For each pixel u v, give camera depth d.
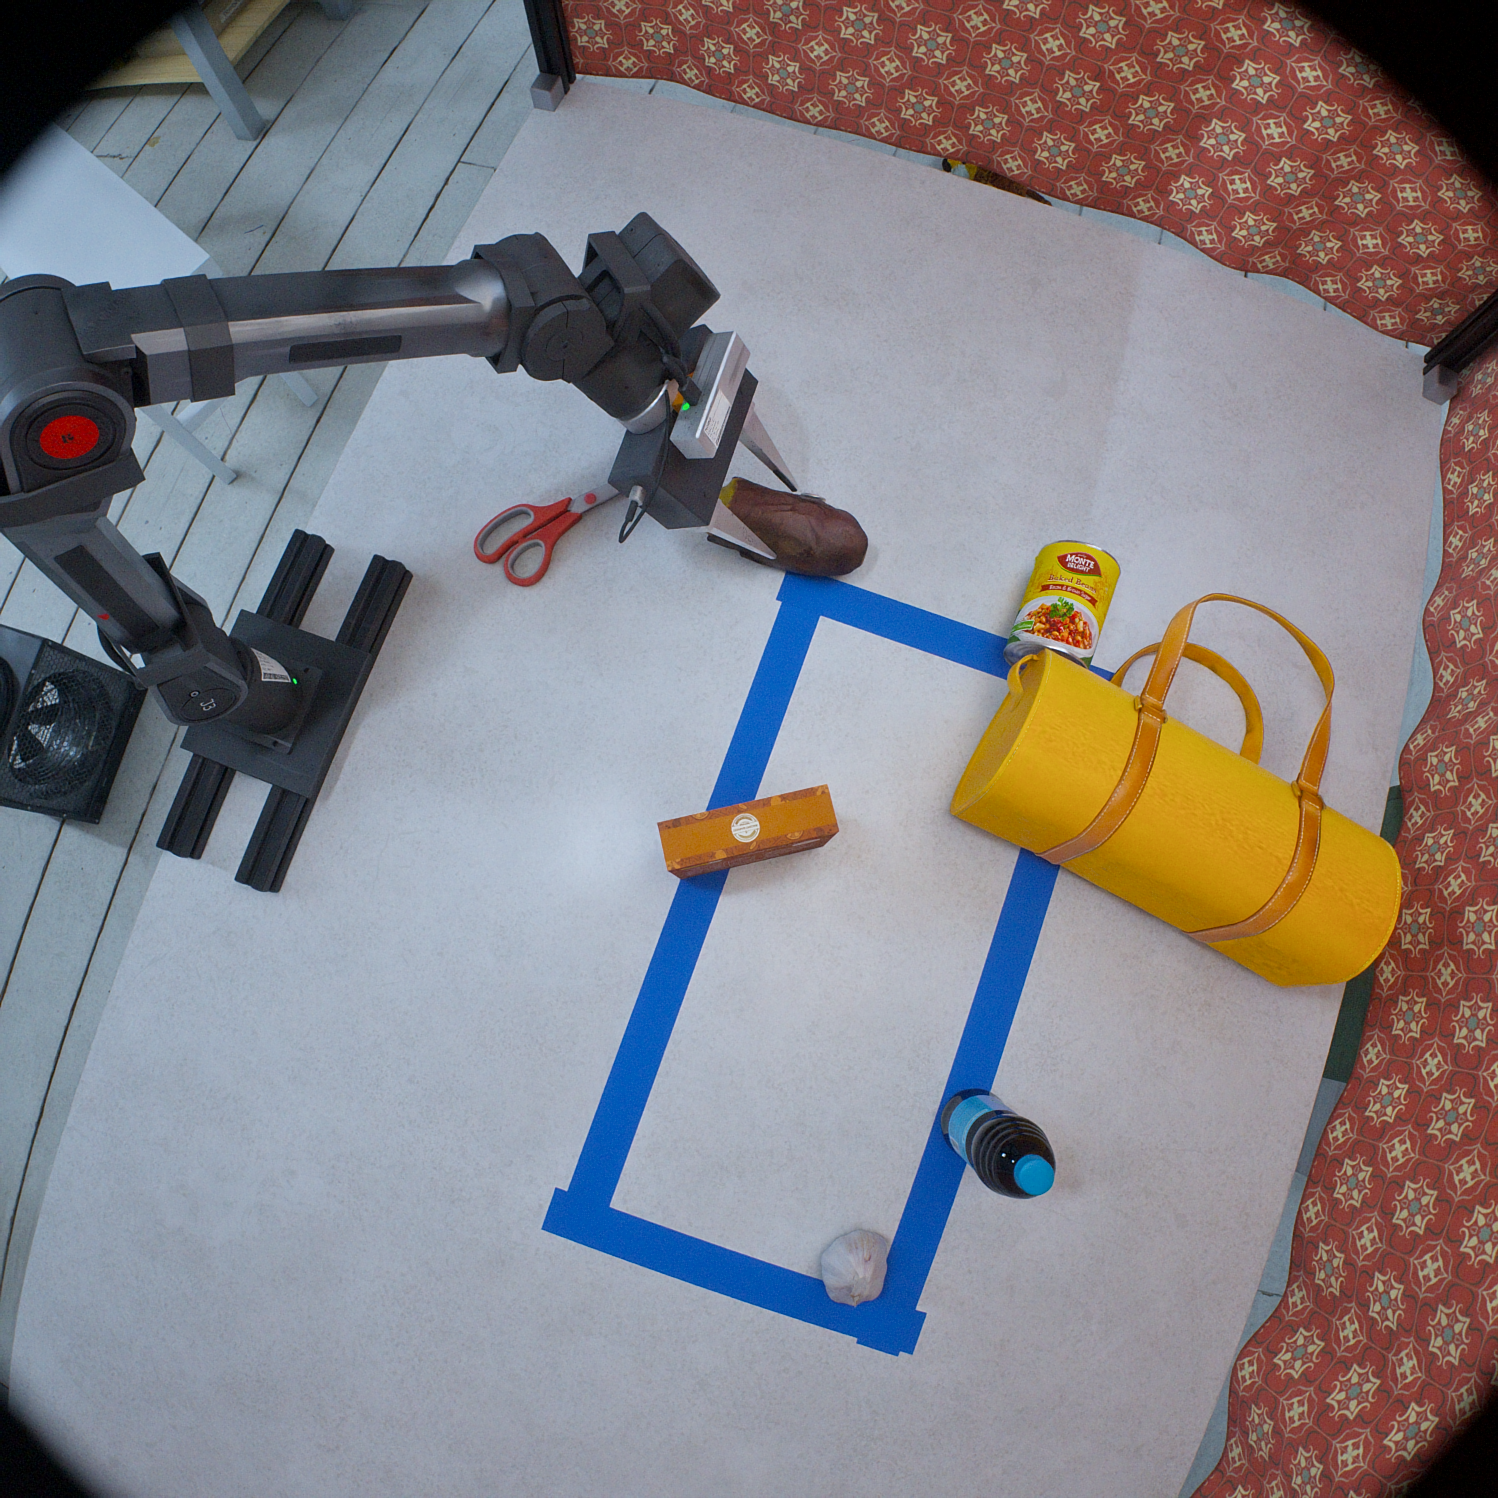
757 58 0.798
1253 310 0.823
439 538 0.781
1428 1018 0.632
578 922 0.725
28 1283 0.671
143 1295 0.672
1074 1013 0.713
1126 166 0.780
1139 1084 0.703
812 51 0.769
